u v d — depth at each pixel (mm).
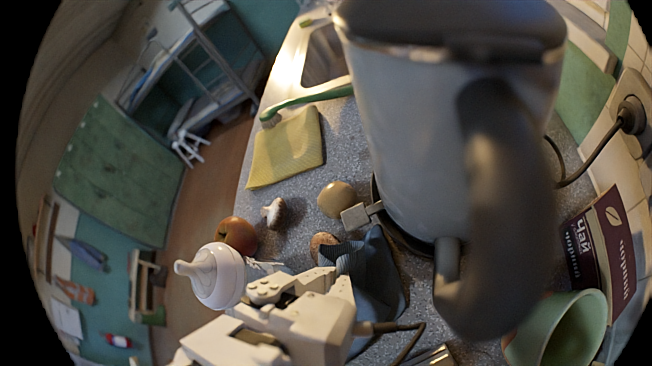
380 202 214
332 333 77
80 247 679
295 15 1963
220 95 2078
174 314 1304
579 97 139
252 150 413
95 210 937
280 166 342
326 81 701
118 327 778
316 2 1059
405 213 155
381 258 212
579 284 89
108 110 1176
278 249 275
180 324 1222
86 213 848
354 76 89
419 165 94
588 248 86
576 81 135
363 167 292
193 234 1727
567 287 106
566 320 71
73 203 646
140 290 1337
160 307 1378
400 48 53
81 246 711
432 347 150
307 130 357
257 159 377
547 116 54
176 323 1240
